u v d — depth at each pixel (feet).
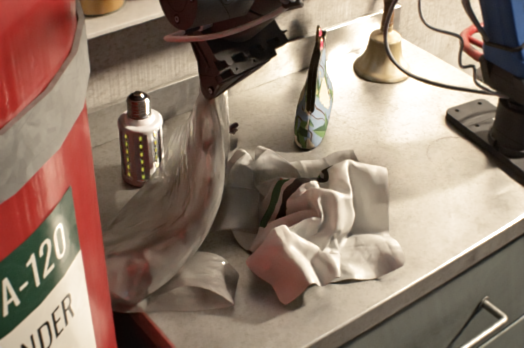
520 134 3.233
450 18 4.427
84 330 1.943
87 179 1.881
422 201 3.099
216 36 2.122
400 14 4.151
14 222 1.552
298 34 3.776
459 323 3.183
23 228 1.584
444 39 4.485
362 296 2.695
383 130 3.477
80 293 1.885
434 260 2.839
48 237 1.677
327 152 3.340
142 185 3.125
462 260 2.887
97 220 2.033
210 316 2.611
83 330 1.937
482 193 3.145
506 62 2.979
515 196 3.134
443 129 3.494
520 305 3.502
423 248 2.888
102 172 3.203
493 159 3.327
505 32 2.851
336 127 3.487
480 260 3.019
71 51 1.663
